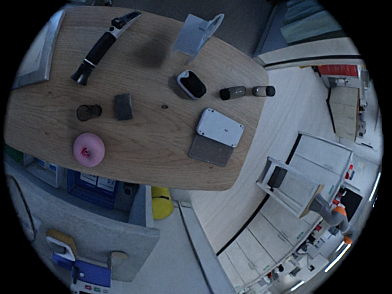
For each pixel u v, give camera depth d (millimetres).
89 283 176
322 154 1291
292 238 1197
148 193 563
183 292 442
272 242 1424
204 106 282
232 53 259
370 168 2023
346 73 902
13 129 121
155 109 252
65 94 175
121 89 218
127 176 275
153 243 313
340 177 942
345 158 938
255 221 1888
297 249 1147
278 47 786
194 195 1446
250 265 1473
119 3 585
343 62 395
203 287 511
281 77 1337
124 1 591
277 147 1677
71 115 194
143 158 275
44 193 185
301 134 1744
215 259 765
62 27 111
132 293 328
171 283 485
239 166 371
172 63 232
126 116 228
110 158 251
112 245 273
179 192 1368
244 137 343
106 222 261
